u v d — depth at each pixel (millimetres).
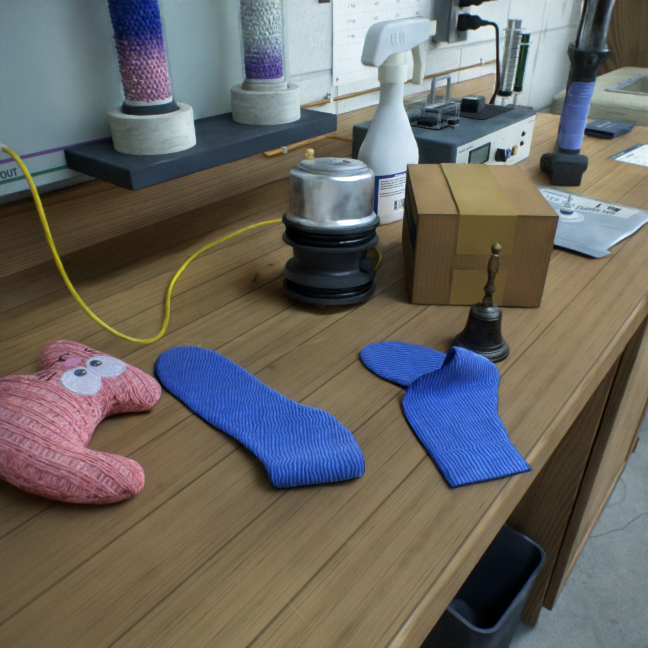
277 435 384
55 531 324
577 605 1212
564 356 468
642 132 1107
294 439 380
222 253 641
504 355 463
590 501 994
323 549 313
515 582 1091
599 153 982
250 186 820
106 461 336
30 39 453
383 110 656
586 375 446
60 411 359
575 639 1151
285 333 499
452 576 304
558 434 414
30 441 337
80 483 325
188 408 414
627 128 1081
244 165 798
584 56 747
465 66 1196
